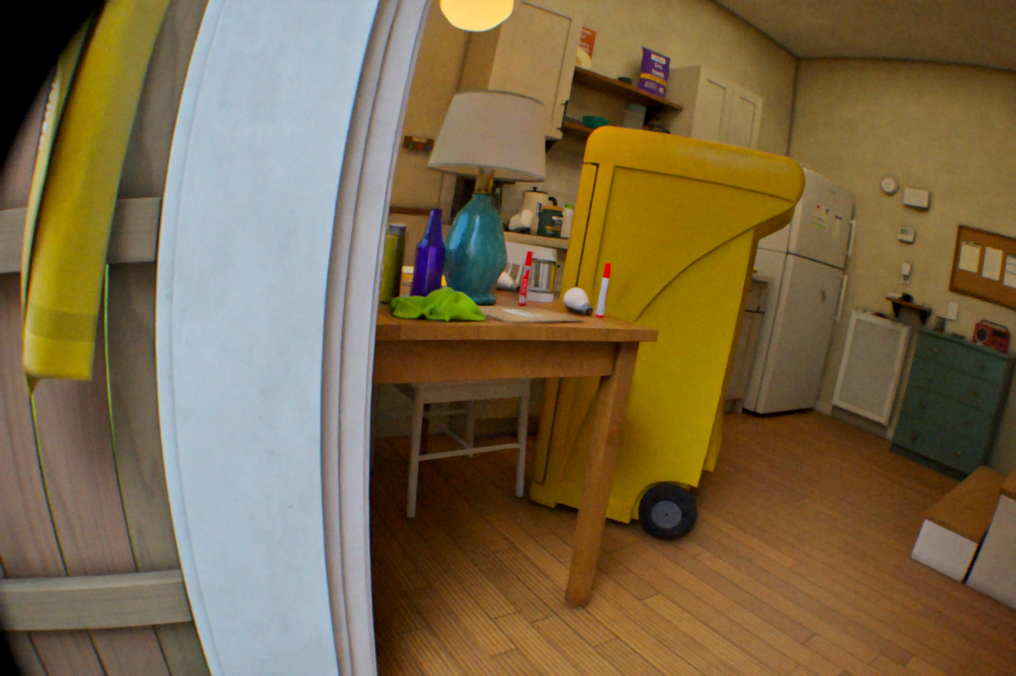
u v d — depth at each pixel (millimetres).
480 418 2484
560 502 2010
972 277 3089
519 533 1825
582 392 1914
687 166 1637
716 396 1800
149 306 634
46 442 554
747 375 3625
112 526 661
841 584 1749
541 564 1668
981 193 2944
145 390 661
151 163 566
